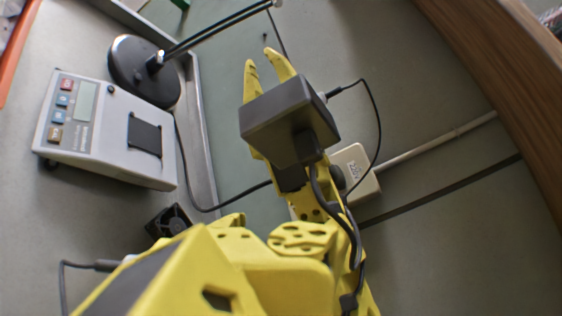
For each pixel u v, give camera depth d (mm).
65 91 305
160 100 490
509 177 281
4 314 181
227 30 624
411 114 364
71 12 393
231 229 100
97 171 313
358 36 439
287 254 84
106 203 335
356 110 408
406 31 397
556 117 173
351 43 443
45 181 273
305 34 498
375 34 424
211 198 483
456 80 342
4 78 215
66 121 290
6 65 224
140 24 518
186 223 422
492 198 286
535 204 258
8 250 209
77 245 277
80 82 325
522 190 269
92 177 332
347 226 132
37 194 259
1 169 232
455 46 328
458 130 318
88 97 323
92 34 422
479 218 289
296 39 506
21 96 278
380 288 326
